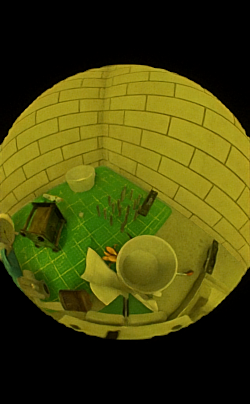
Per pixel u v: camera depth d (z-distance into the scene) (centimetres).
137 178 55.4
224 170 22.7
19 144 21.6
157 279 19.4
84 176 46.9
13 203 32.0
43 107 18.7
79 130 43.1
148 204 36.2
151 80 17.8
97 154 62.4
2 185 21.5
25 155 28.0
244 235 21.0
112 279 19.5
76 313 12.0
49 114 24.7
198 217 39.1
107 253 25.4
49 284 15.9
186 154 30.9
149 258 24.2
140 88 23.7
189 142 27.6
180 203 43.4
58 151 42.0
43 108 19.2
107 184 45.8
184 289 18.7
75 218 32.2
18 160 25.7
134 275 20.9
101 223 32.1
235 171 19.2
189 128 24.5
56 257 22.3
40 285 12.0
